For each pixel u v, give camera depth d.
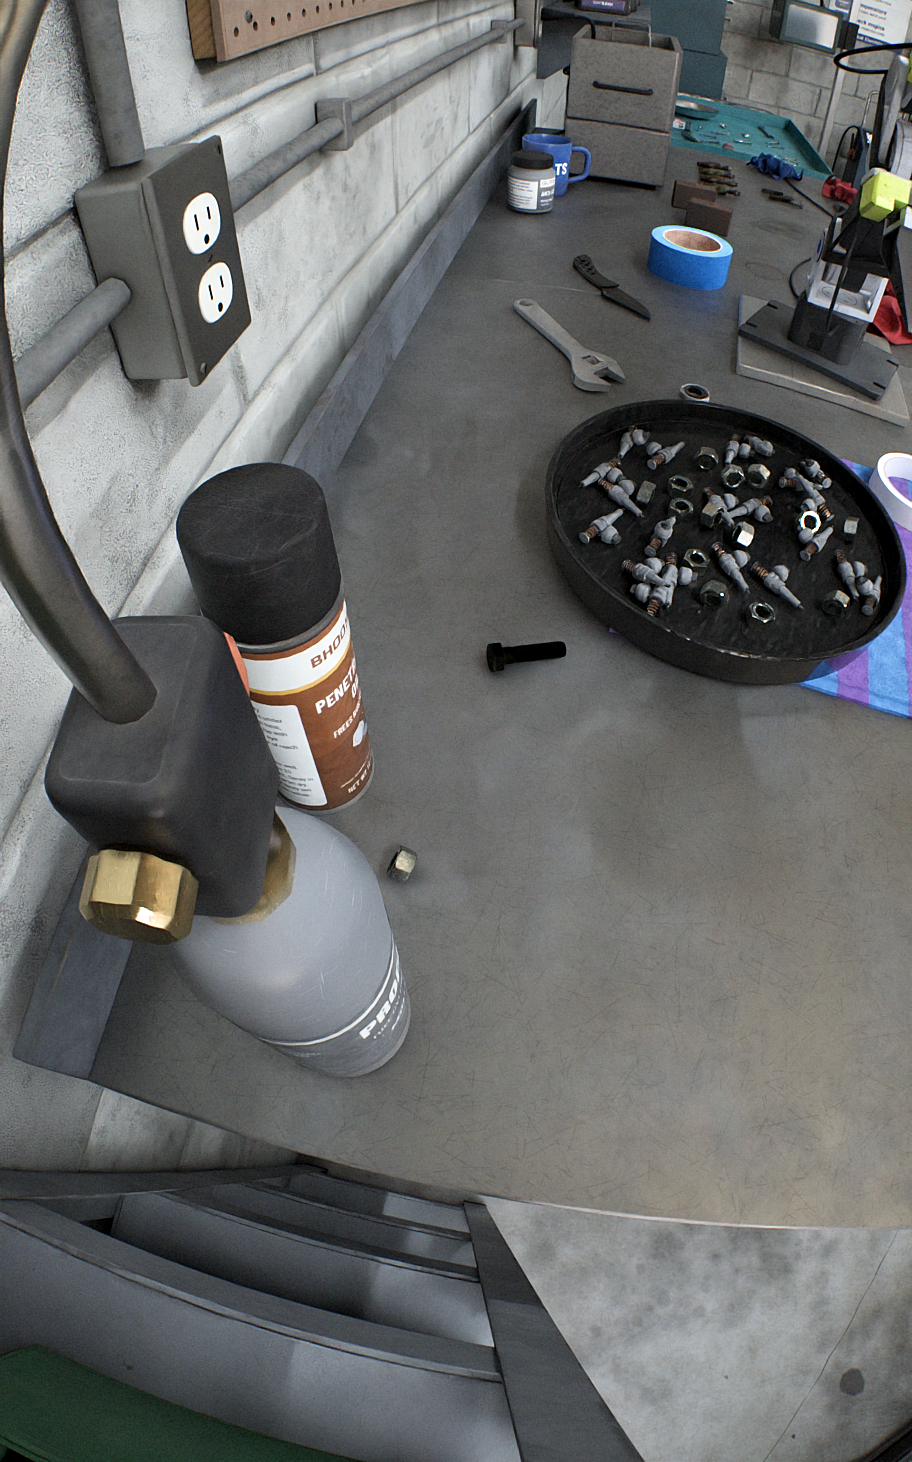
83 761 0.120
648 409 0.617
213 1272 0.416
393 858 0.428
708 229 0.953
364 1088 0.367
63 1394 0.175
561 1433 0.157
